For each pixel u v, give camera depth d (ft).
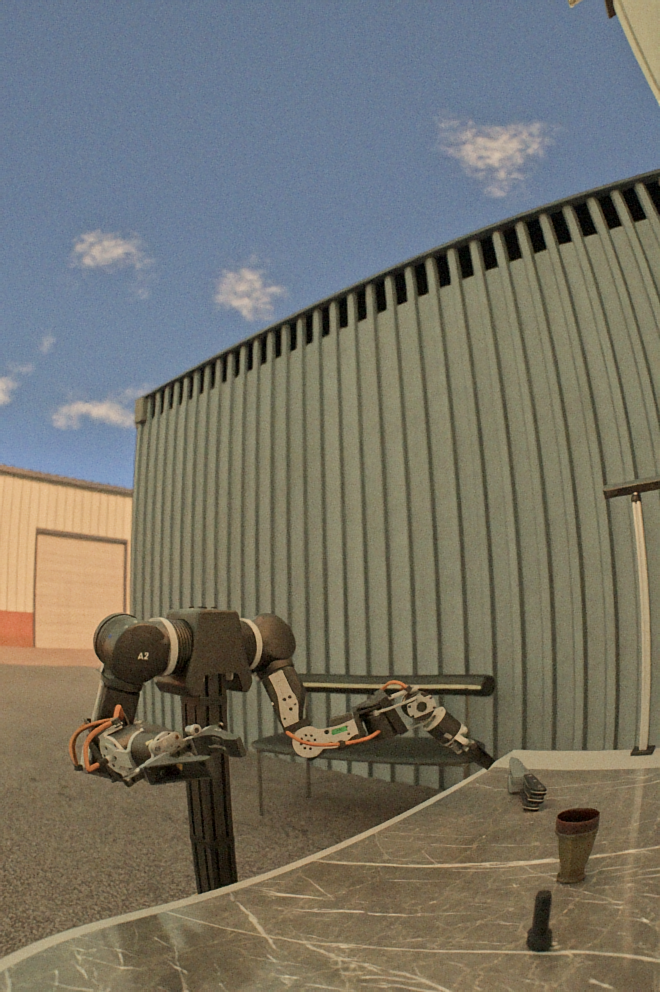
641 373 9.555
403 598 12.673
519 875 2.024
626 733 8.734
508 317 11.821
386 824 2.989
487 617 11.097
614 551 9.624
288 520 15.491
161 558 19.595
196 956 1.426
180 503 19.140
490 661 10.873
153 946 1.456
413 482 12.984
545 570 10.423
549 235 11.209
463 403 12.377
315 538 14.780
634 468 9.507
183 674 2.943
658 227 9.367
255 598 15.858
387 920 1.749
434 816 3.050
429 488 12.543
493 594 11.179
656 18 7.453
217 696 3.117
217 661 3.078
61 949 1.357
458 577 11.706
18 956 1.312
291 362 16.506
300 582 14.758
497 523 11.402
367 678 10.827
